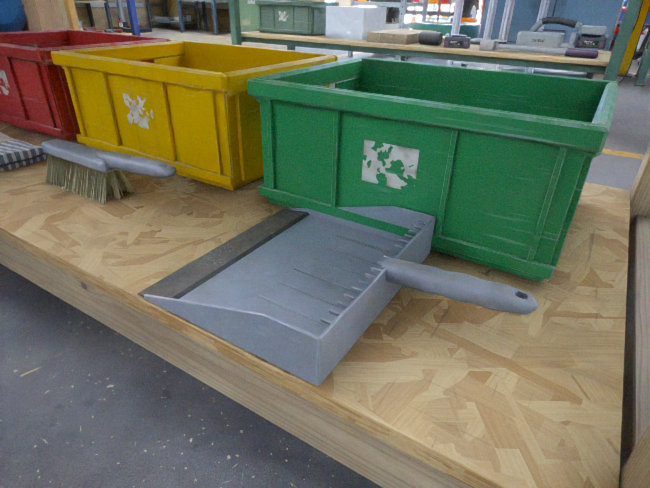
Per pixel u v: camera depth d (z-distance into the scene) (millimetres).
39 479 514
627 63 3387
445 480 310
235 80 587
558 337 391
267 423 588
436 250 517
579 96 606
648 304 467
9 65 844
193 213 595
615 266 499
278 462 539
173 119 665
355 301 352
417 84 718
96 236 534
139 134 725
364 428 322
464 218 479
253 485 513
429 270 380
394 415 315
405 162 489
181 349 442
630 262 574
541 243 446
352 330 364
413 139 473
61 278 533
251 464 536
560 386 342
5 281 859
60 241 522
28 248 529
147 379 650
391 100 457
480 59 1964
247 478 520
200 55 941
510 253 468
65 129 854
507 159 430
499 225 462
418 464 319
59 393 624
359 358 364
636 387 366
